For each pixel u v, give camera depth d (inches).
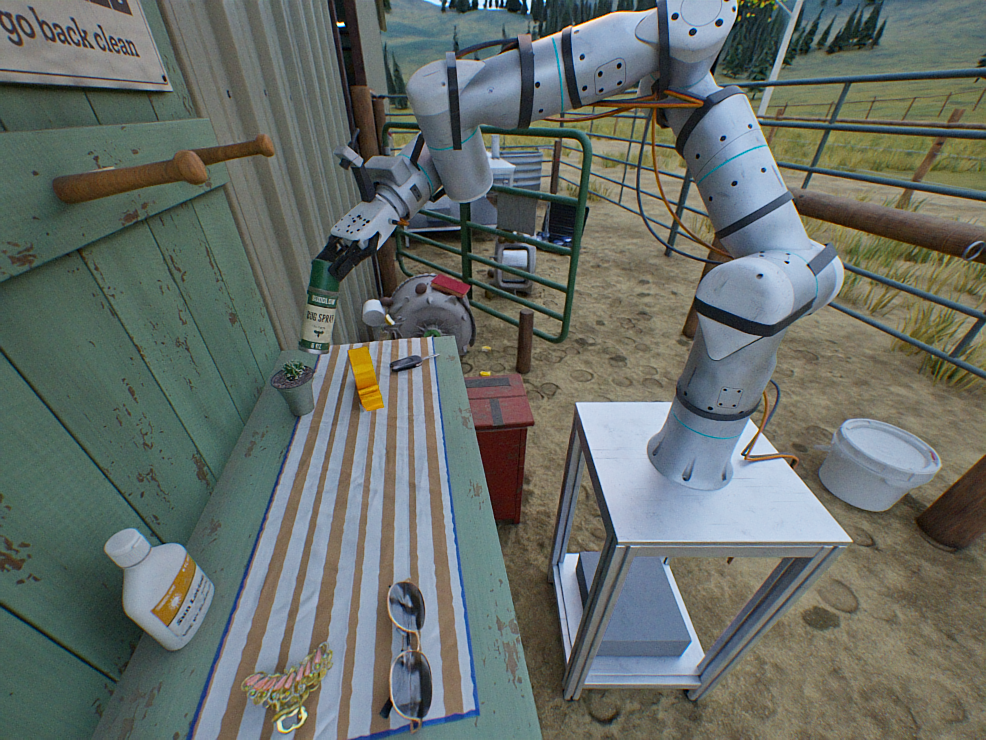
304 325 27.76
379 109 164.59
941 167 372.12
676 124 25.05
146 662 16.31
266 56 44.77
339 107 96.12
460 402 30.39
